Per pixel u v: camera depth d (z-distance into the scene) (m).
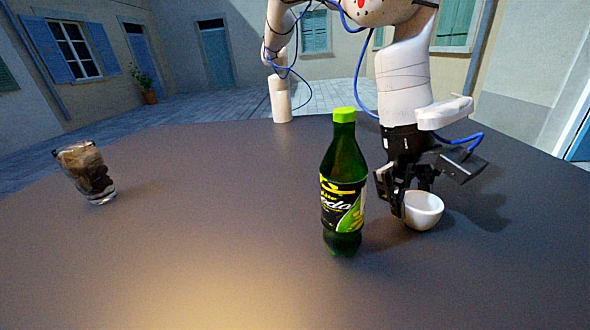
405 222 0.375
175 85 8.905
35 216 0.515
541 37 1.946
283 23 0.592
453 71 3.213
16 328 0.287
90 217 0.492
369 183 0.510
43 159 3.441
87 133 4.609
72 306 0.308
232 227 0.422
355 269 0.320
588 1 1.597
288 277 0.319
